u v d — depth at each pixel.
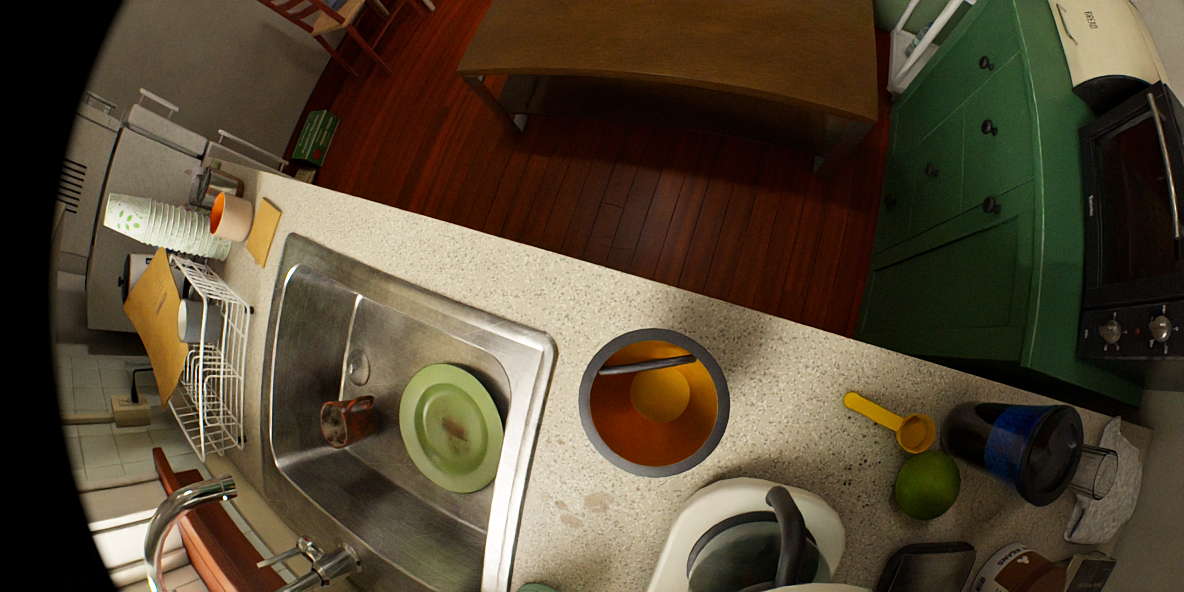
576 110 1.200
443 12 1.446
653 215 1.332
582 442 0.380
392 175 1.362
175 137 0.315
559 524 0.372
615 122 1.365
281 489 0.366
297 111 1.203
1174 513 0.238
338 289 0.513
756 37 0.923
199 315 0.311
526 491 0.375
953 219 0.761
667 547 0.337
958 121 0.781
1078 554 0.322
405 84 1.406
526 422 0.379
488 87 1.390
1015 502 0.366
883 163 1.347
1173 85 0.312
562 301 0.393
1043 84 0.474
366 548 0.362
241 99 0.813
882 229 1.189
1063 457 0.226
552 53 0.923
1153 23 0.309
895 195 1.133
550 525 0.372
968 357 0.605
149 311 0.244
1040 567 0.280
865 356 0.386
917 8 1.150
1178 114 0.211
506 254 0.398
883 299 1.078
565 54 0.922
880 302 1.094
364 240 0.402
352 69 1.361
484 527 0.532
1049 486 0.224
